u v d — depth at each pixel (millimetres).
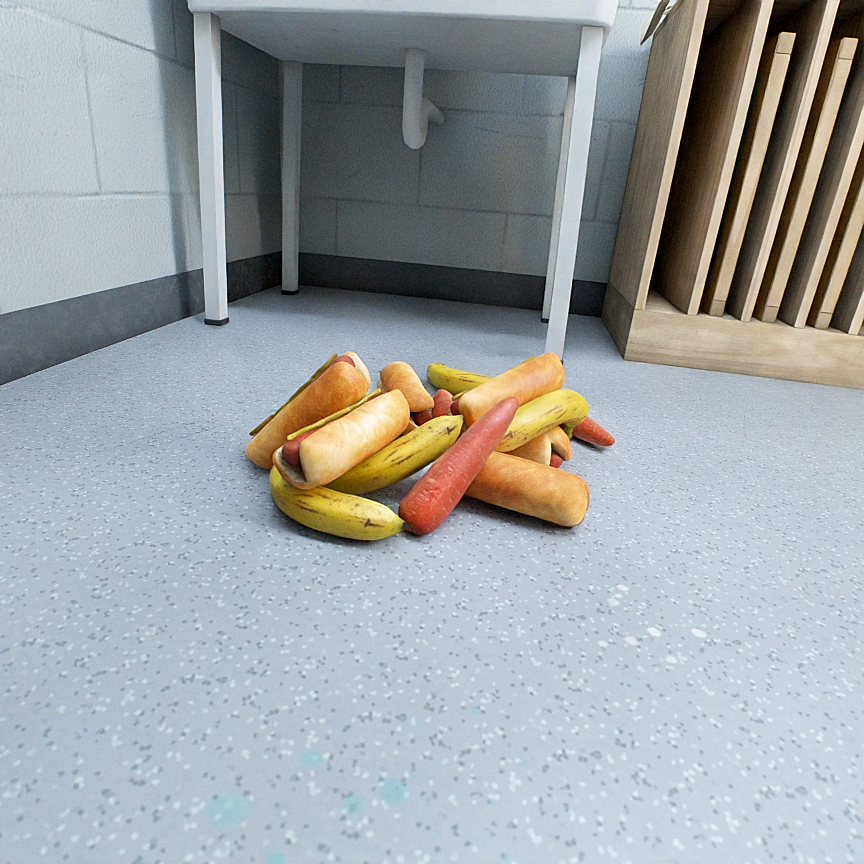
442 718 312
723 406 856
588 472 611
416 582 419
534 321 1329
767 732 317
